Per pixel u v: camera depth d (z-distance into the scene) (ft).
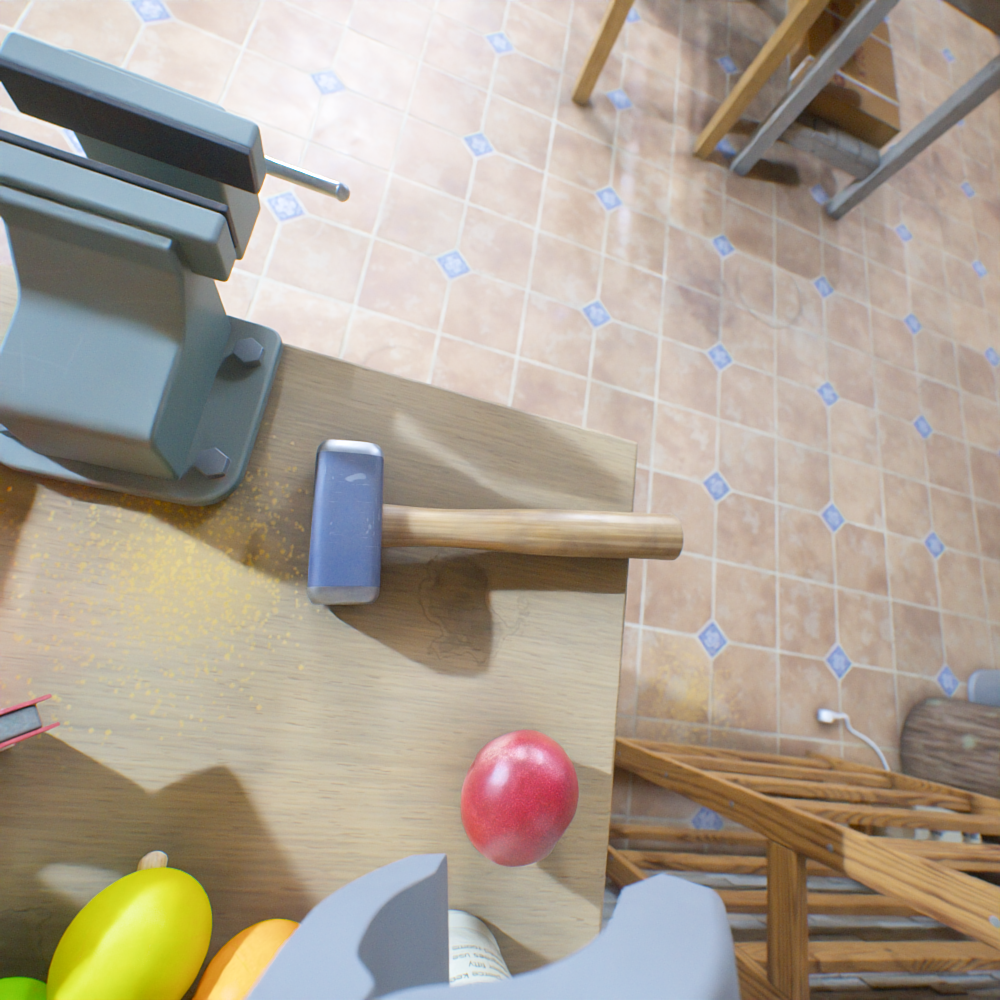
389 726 1.021
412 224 4.687
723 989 0.314
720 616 4.710
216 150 0.794
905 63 8.159
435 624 1.095
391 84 4.984
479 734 1.070
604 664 1.190
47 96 0.748
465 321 4.618
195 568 0.981
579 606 1.204
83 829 0.846
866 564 5.408
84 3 4.224
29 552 0.910
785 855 2.096
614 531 1.175
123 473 0.946
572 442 1.303
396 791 0.998
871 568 5.417
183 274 0.791
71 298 0.795
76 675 0.890
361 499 0.980
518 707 1.107
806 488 5.401
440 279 4.642
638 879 2.929
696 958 0.329
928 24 8.713
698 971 0.315
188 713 0.926
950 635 5.539
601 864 1.083
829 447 5.651
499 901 1.008
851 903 2.996
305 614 1.023
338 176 4.570
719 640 4.648
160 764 0.897
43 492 0.937
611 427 4.831
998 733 4.393
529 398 4.634
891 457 5.913
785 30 4.809
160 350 0.835
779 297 5.968
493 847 0.877
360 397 1.161
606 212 5.457
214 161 0.814
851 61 5.820
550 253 5.094
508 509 1.134
